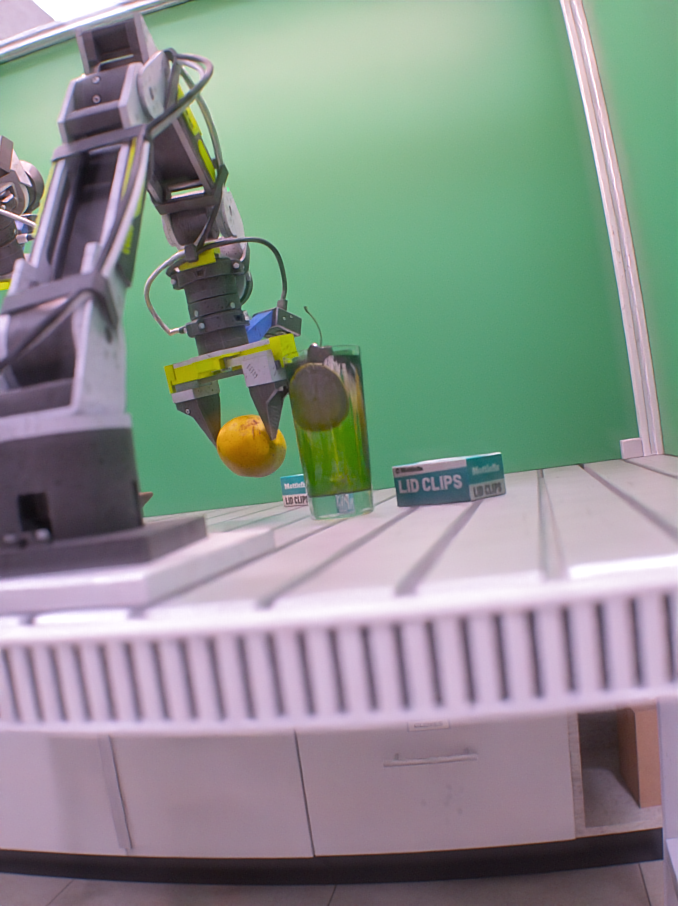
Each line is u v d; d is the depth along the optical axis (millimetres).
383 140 1273
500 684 310
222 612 362
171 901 1585
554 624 302
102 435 473
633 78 909
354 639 319
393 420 1281
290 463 1319
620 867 1481
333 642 323
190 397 940
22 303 503
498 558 393
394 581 368
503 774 1475
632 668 299
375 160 1277
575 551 378
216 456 1346
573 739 1469
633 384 1191
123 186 577
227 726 330
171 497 1365
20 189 993
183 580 422
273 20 1308
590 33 1162
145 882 1679
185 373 953
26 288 532
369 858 1584
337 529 675
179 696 335
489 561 387
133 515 489
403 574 385
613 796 1582
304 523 788
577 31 1178
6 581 420
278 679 329
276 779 1556
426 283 1265
